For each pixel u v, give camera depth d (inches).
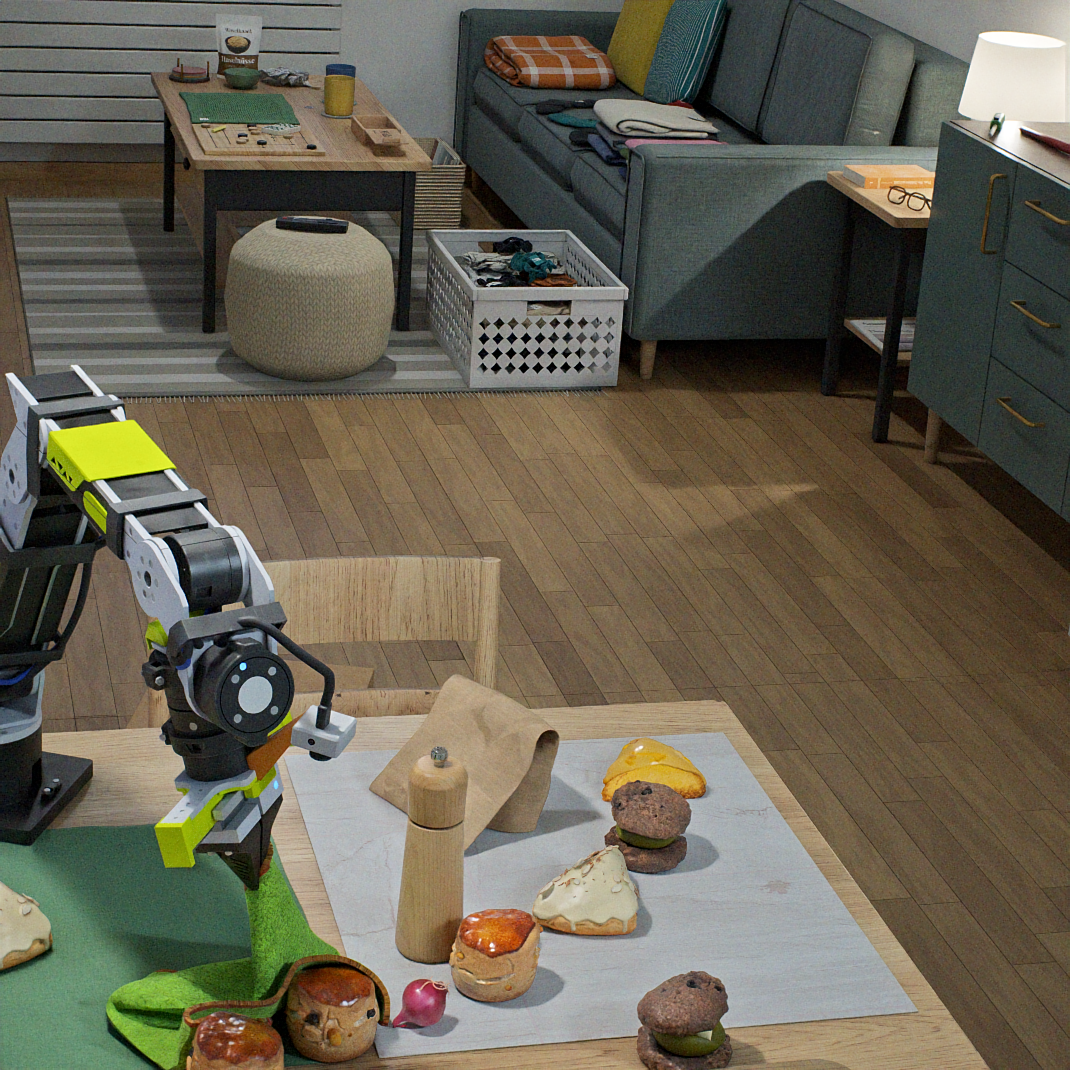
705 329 225.80
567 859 80.79
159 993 69.33
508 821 82.16
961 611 179.23
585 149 247.24
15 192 281.83
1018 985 129.83
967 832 146.10
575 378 224.03
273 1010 68.60
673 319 224.61
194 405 212.78
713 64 264.26
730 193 221.18
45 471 71.33
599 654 167.54
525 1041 70.36
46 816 80.35
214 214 228.39
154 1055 67.93
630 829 79.60
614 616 174.07
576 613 174.14
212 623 62.76
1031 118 204.91
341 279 215.03
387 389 219.91
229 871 78.64
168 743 66.69
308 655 63.70
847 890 80.14
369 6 290.18
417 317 242.65
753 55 253.34
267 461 200.43
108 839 80.09
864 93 227.49
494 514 192.06
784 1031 71.85
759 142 253.93
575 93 273.17
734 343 242.05
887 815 147.52
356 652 165.21
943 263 201.39
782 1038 71.49
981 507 201.01
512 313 220.02
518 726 81.44
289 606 99.27
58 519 73.28
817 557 187.75
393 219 280.39
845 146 226.54
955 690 165.70
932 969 130.81
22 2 277.24
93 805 82.31
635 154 221.20
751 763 88.61
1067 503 180.65
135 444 68.96
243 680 62.79
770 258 224.65
